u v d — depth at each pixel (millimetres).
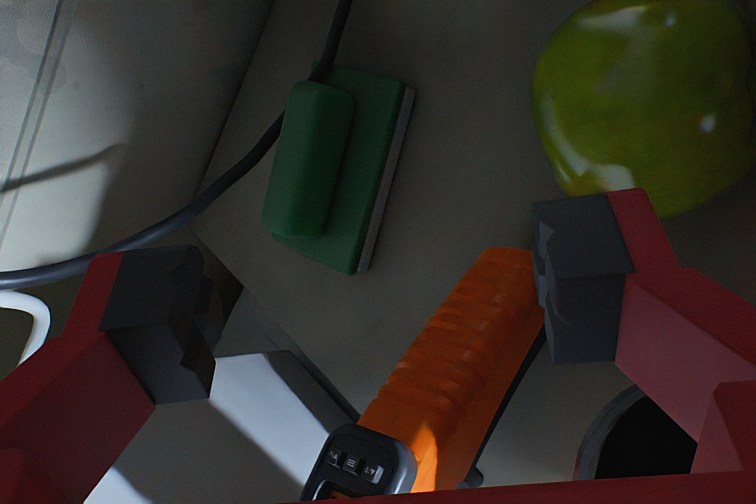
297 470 390
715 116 220
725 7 228
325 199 376
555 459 318
